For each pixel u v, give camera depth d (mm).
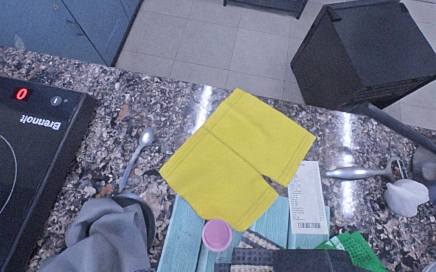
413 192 383
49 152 382
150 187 426
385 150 466
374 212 423
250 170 440
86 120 445
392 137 477
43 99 416
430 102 1523
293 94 1513
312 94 1375
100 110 479
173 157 445
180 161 443
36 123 399
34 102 413
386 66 1009
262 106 491
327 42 1151
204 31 1679
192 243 394
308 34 1309
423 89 1558
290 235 403
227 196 421
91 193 419
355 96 1108
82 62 519
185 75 1540
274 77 1556
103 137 458
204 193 418
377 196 433
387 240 406
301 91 1499
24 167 372
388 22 1102
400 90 1145
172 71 1548
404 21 1107
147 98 492
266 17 1746
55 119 403
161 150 452
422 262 396
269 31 1698
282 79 1552
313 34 1271
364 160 458
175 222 405
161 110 483
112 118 473
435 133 483
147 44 1622
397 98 1277
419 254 400
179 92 500
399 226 415
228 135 465
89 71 512
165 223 405
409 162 459
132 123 471
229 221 398
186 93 499
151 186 427
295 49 1646
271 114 485
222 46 1635
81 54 1143
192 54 1603
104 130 463
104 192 421
